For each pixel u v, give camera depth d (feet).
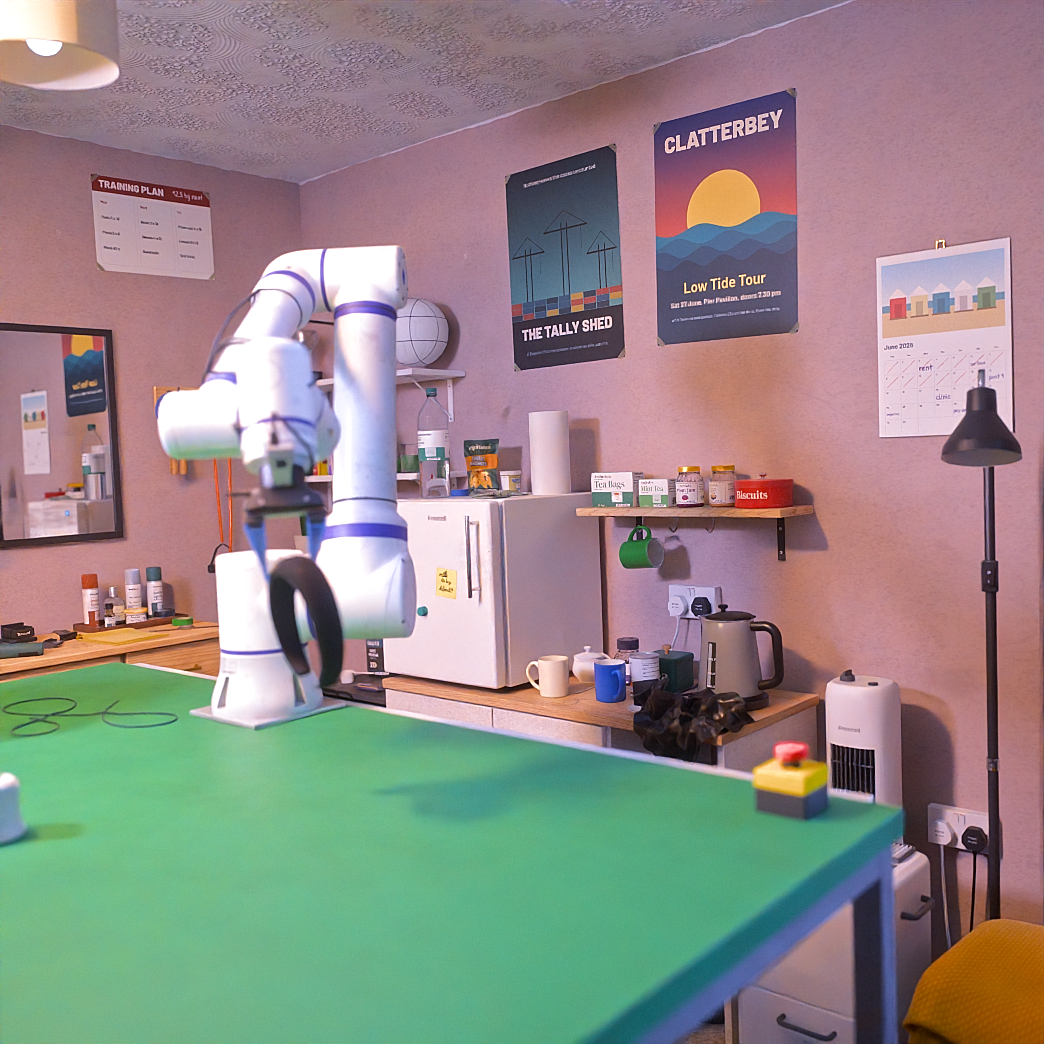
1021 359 7.541
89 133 10.679
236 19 8.105
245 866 3.949
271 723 6.085
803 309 8.623
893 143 8.048
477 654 9.100
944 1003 6.087
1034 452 7.524
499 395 10.906
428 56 9.008
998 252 7.583
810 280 8.567
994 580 7.202
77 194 10.826
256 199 12.422
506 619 9.102
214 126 10.625
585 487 10.237
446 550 9.272
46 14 5.789
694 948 3.159
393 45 8.739
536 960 3.123
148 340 11.420
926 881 6.995
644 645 9.893
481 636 9.055
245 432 4.632
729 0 8.107
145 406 11.399
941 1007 6.074
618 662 8.847
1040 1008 5.862
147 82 9.342
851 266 8.331
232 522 12.208
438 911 3.490
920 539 8.107
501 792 4.714
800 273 8.620
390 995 2.949
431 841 4.138
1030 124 7.400
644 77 9.491
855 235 8.293
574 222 10.112
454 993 2.947
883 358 8.186
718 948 3.192
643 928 3.306
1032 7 7.340
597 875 3.739
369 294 6.534
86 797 4.865
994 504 7.252
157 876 3.882
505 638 9.123
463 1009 2.859
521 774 4.971
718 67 8.993
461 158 11.048
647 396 9.692
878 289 8.183
